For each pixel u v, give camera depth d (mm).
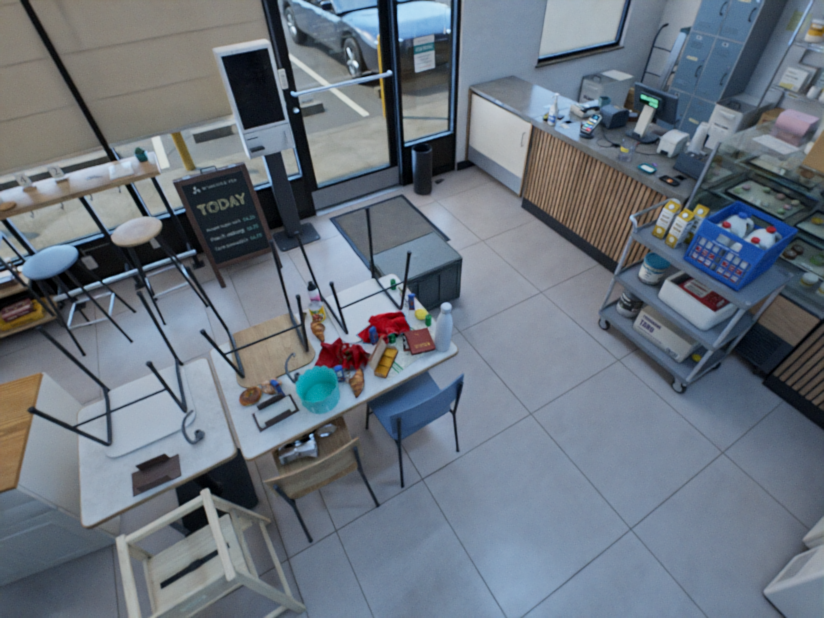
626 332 2905
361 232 4033
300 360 2068
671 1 4772
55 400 2060
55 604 2001
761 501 2266
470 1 3657
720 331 2462
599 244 3565
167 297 3487
